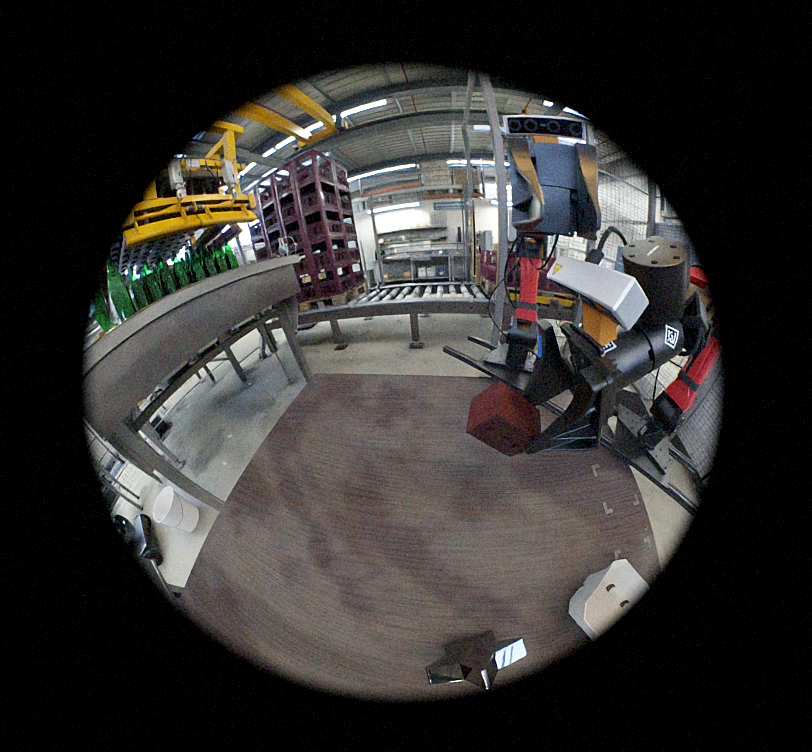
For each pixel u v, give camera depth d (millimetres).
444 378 561
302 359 1506
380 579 195
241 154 922
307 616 135
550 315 1495
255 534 238
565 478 267
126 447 247
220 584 135
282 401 1594
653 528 294
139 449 307
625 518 155
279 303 1181
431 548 229
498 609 132
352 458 381
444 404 478
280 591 161
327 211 1611
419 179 3705
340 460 379
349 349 2244
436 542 236
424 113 1169
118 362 197
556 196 95
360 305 1892
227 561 178
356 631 125
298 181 1152
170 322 394
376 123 1378
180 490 788
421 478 332
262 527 252
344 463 372
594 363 93
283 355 2431
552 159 70
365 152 3940
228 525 240
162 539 420
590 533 171
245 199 656
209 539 202
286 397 1636
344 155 3848
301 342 2706
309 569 202
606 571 88
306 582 183
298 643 92
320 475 351
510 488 285
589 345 104
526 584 151
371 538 250
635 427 256
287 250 1092
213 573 147
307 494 317
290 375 1951
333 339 2579
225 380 2146
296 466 370
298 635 104
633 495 177
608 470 242
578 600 86
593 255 81
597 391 86
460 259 4999
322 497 312
